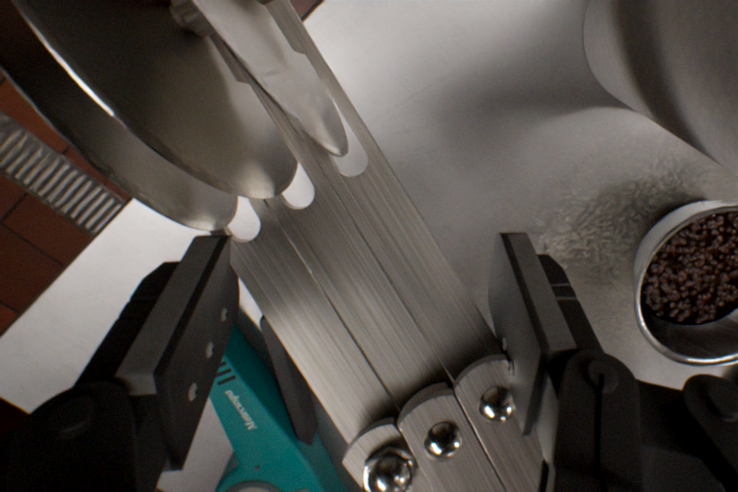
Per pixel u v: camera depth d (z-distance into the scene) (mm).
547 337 89
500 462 105
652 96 264
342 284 108
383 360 110
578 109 390
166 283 95
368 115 377
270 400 412
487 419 103
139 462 70
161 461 77
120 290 398
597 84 386
